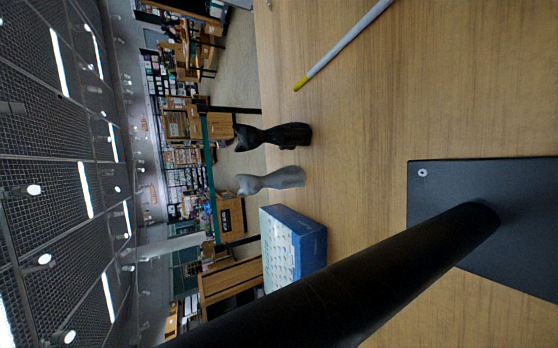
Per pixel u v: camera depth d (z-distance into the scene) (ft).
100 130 19.458
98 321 14.397
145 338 17.056
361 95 0.595
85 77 17.657
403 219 0.525
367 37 0.553
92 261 14.604
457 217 0.308
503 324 0.373
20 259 8.677
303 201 0.975
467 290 0.418
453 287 0.440
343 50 0.635
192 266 17.321
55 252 11.052
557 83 0.289
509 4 0.319
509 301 0.362
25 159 9.675
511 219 0.331
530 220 0.313
